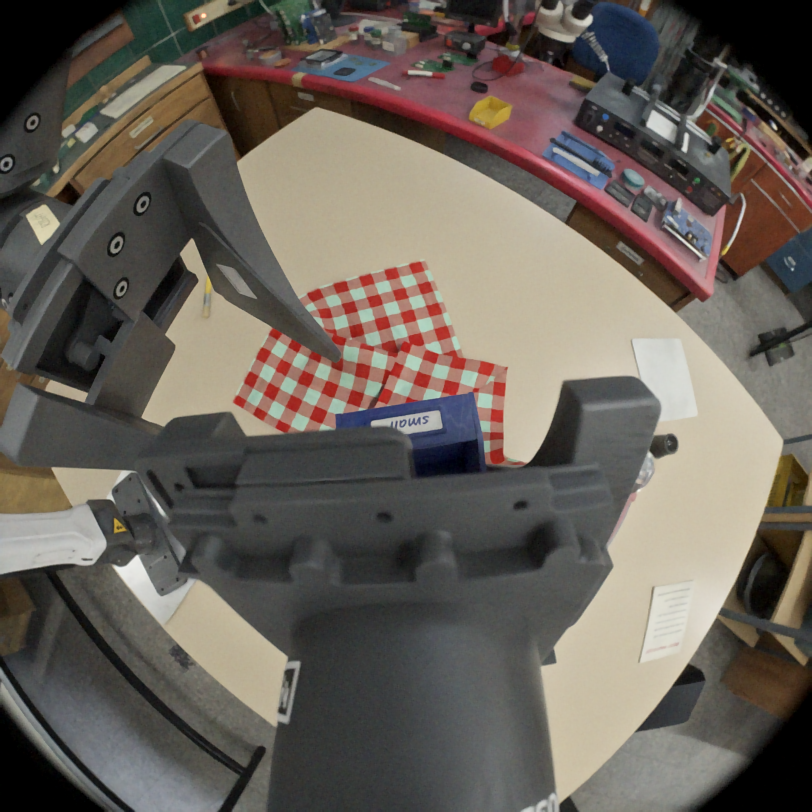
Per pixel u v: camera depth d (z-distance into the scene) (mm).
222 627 450
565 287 555
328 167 615
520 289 553
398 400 494
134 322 111
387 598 57
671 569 458
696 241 524
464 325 540
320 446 62
